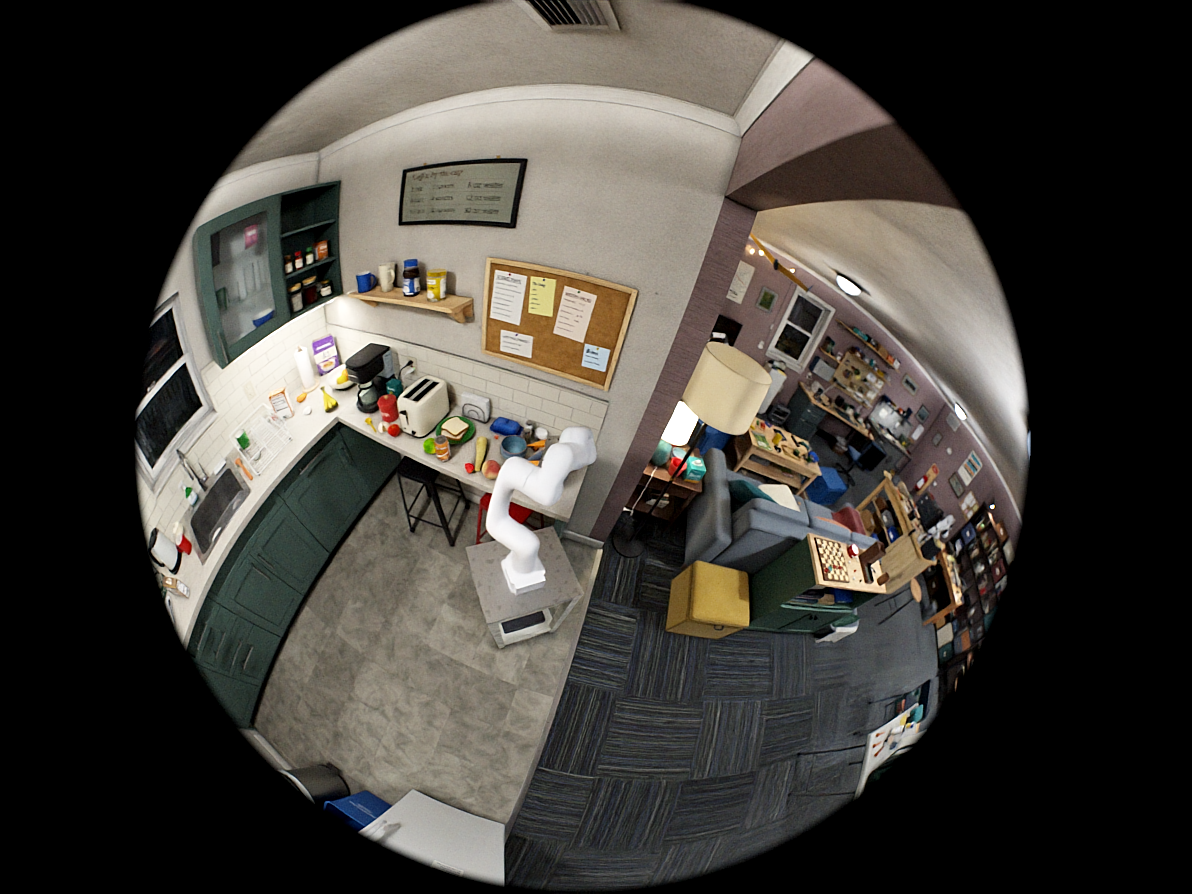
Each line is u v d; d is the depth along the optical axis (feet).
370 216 2.866
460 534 6.225
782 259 9.428
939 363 4.286
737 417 3.536
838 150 0.352
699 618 4.561
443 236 3.043
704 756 3.191
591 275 3.079
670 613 5.524
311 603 3.774
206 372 1.721
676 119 1.596
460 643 4.486
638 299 3.129
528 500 3.872
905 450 10.701
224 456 2.478
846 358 10.817
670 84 1.085
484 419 4.695
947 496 7.407
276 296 2.405
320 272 3.595
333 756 1.503
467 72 0.977
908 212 0.779
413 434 4.065
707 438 9.531
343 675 3.051
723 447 10.693
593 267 3.009
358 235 3.102
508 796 2.272
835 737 2.669
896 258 1.882
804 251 6.305
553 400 4.354
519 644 4.779
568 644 4.978
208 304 1.096
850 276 5.204
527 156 2.212
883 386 10.616
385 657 3.739
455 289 3.553
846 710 3.265
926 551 4.419
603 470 5.054
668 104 1.445
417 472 4.741
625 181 2.258
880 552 3.529
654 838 1.527
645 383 3.812
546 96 1.597
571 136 1.979
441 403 4.361
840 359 11.068
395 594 4.765
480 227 2.907
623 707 4.108
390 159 2.199
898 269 2.136
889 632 5.034
